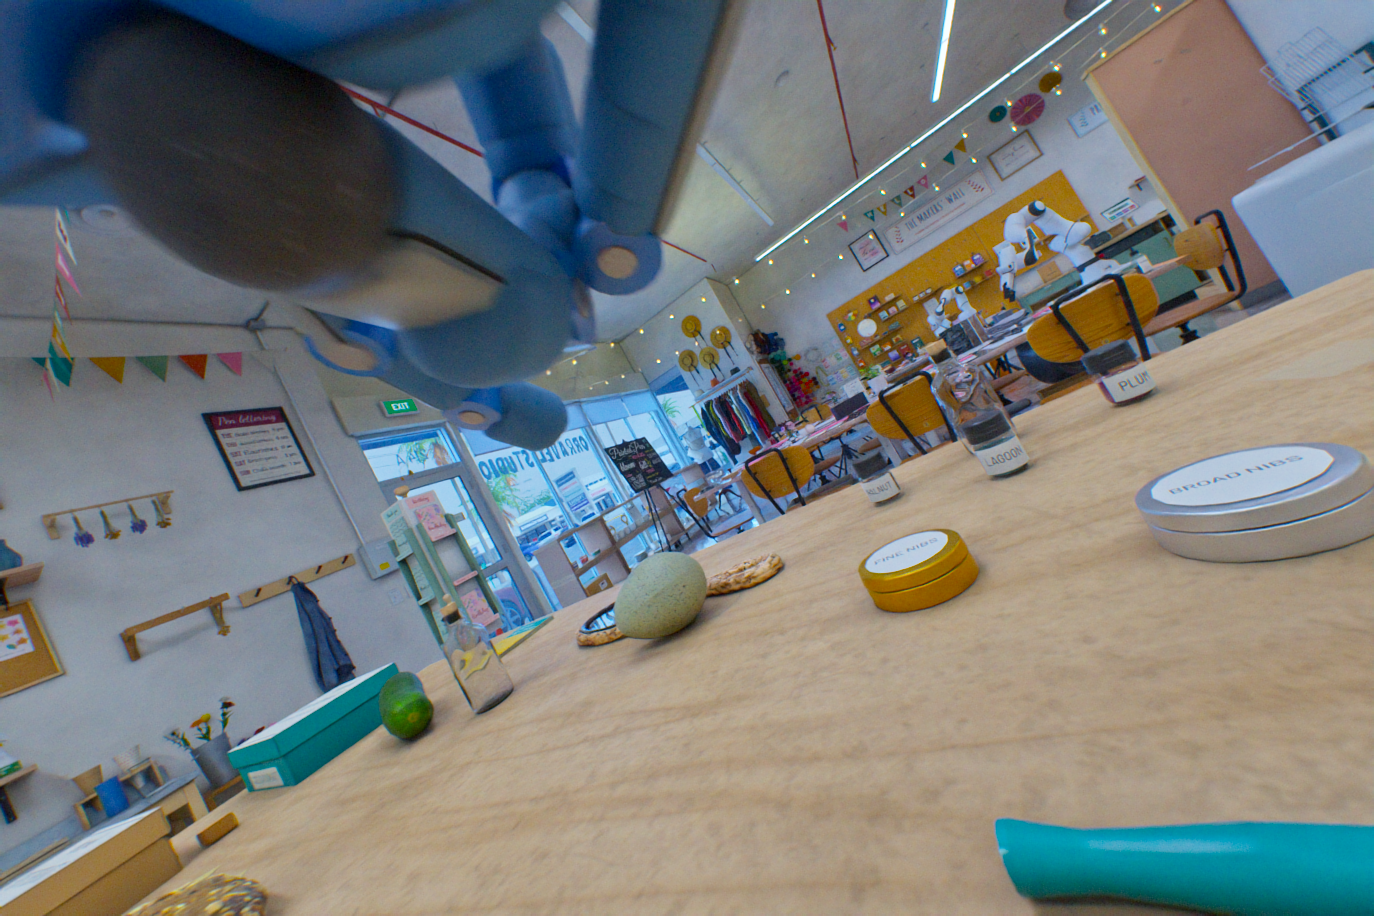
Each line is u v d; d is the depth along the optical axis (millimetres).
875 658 197
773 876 127
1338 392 208
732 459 8082
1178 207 3566
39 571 2360
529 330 62
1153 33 3460
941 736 143
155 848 433
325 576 3455
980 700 148
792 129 5193
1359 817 82
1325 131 3095
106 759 2358
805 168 6225
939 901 102
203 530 3044
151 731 2508
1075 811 105
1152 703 119
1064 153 6708
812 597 291
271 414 3664
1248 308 3467
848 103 5275
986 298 7364
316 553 3478
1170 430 257
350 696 601
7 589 2361
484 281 55
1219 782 96
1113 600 159
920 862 111
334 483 3762
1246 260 3464
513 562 4848
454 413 131
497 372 62
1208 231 2159
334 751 568
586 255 86
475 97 87
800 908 116
